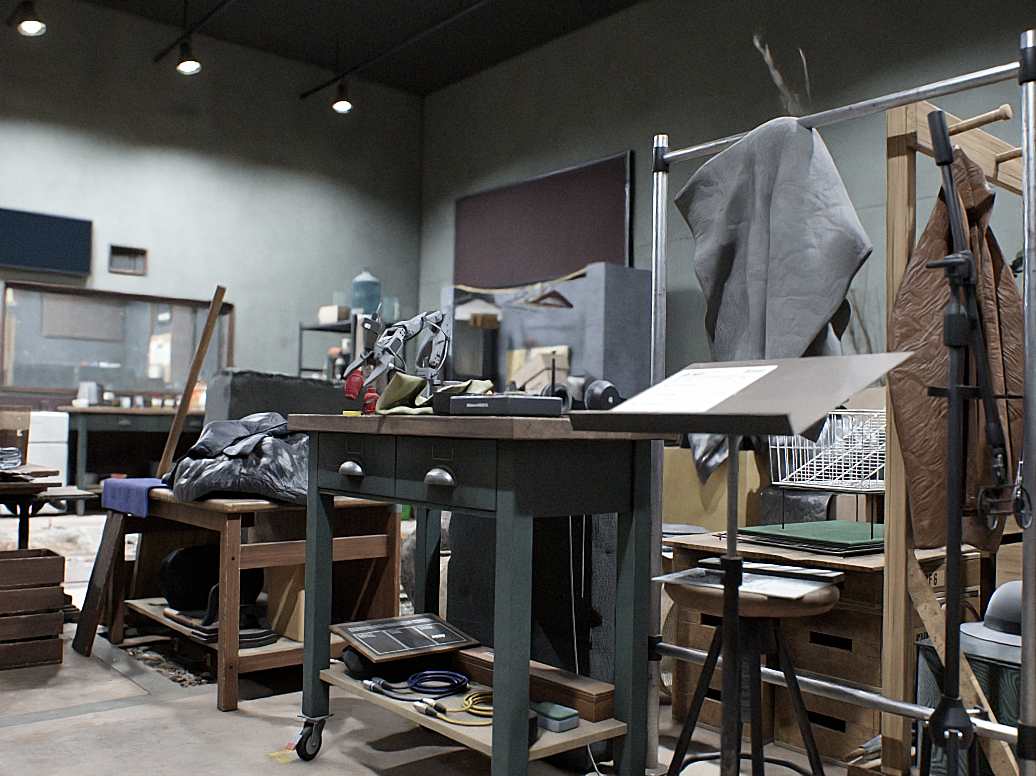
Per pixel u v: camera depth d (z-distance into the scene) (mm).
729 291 2151
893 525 1903
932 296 1881
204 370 9871
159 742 2394
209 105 8968
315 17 8535
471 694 2075
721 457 3672
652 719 2277
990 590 2728
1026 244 1653
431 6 8269
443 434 1851
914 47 6174
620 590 1977
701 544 2561
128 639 3519
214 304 3429
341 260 9882
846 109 1938
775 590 1669
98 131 8301
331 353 8503
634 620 1950
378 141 10193
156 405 8489
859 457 3301
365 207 10078
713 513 3805
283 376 5515
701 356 7447
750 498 3737
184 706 2701
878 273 6320
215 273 8991
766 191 2054
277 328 9402
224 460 2827
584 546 2254
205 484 2740
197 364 3495
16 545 5804
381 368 2194
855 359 1491
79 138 8196
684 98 7677
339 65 9699
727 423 1336
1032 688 1616
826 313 1859
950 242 1946
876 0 6394
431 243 10358
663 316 2314
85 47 8233
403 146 10402
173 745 2375
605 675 2262
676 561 2705
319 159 9727
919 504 1841
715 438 3667
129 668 3092
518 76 9320
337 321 8256
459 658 2291
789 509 3492
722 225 2101
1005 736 1647
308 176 9644
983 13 5829
